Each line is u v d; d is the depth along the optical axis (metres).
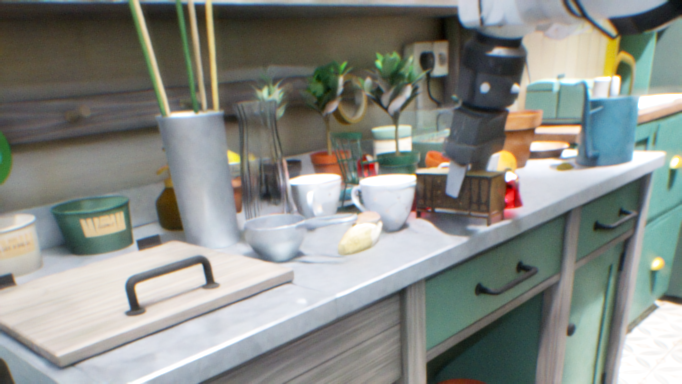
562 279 1.213
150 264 0.809
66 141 1.015
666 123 2.014
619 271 1.523
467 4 0.753
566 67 2.130
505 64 0.777
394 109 1.118
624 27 0.579
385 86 1.074
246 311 0.665
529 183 1.188
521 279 1.005
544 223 1.102
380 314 0.811
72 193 1.046
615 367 1.645
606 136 1.264
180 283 0.722
